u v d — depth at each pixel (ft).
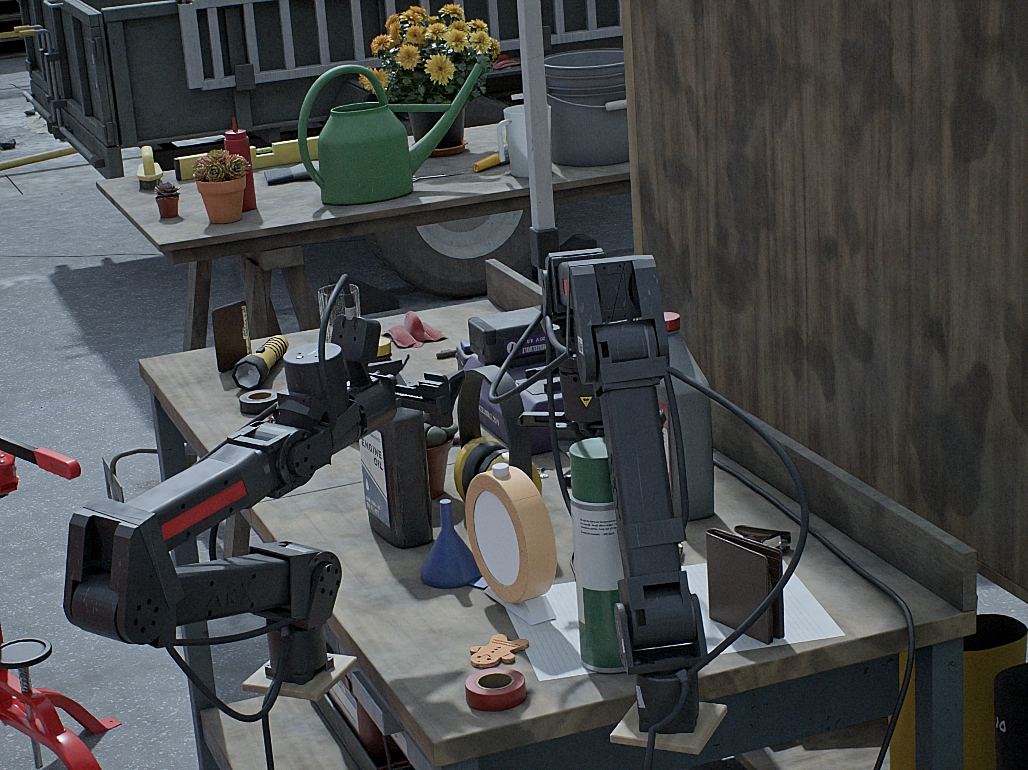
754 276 10.061
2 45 42.833
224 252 14.585
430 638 7.456
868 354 9.132
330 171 14.996
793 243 9.616
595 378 6.678
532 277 22.756
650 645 6.571
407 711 6.943
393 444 8.124
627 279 6.757
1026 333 7.938
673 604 6.543
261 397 10.149
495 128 17.417
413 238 21.632
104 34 20.638
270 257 14.701
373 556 8.221
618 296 6.764
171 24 20.936
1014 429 8.135
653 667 6.537
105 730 13.105
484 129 17.410
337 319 7.211
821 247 9.366
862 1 8.646
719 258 10.397
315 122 23.291
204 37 21.094
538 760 7.280
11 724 12.274
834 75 8.977
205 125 21.346
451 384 7.423
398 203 15.000
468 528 7.745
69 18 22.342
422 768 7.480
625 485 6.597
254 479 6.764
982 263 8.140
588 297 6.678
